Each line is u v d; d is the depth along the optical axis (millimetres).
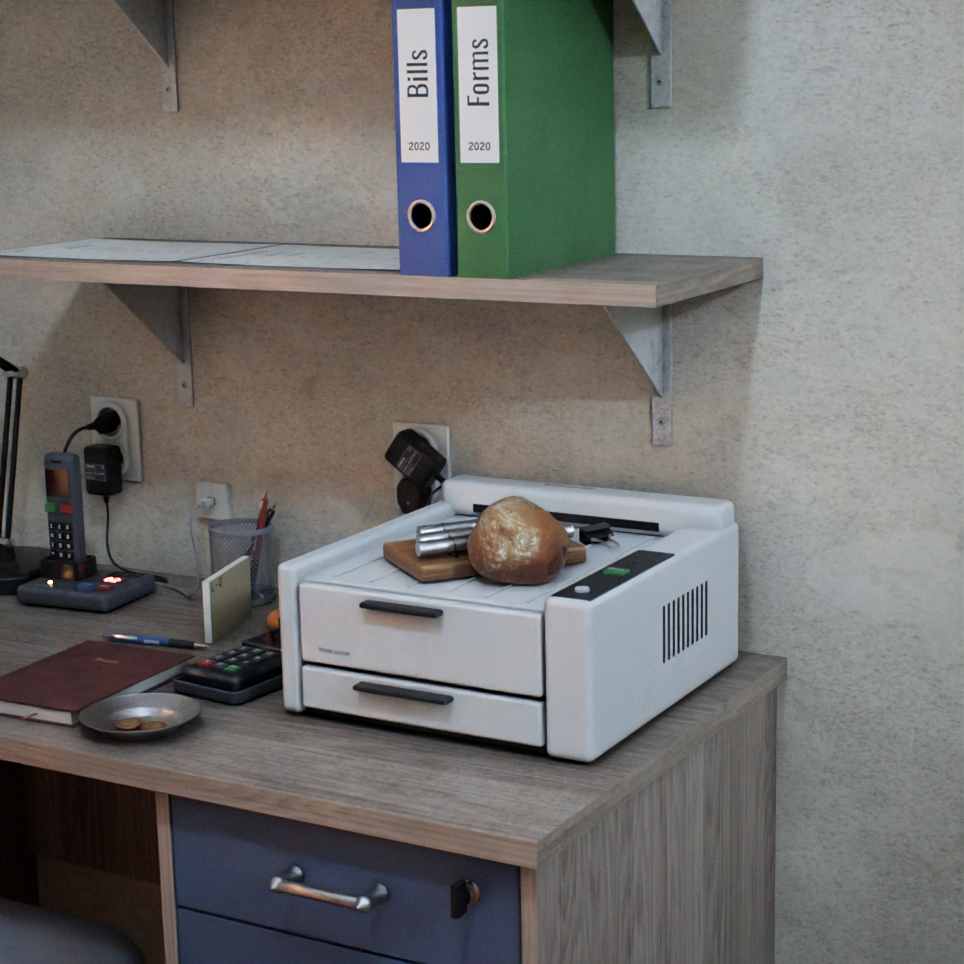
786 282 2128
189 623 2404
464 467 2378
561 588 1959
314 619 2007
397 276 2044
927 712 2141
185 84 2477
